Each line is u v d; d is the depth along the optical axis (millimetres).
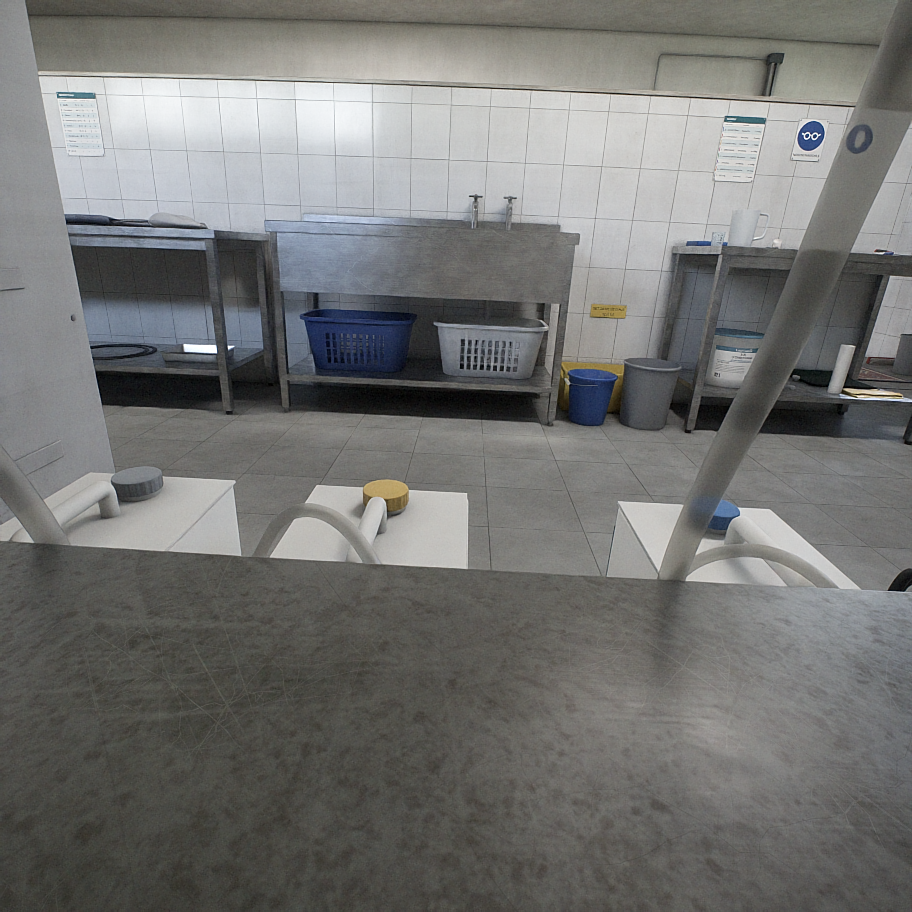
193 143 2743
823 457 2371
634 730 104
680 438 2537
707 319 2431
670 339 2958
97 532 632
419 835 83
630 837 84
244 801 87
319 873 78
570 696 111
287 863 79
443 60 5032
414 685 112
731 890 77
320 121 2686
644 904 75
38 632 122
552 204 2787
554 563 1465
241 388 3055
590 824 86
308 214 2834
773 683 117
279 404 2786
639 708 109
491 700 110
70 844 79
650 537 679
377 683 113
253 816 85
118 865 77
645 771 96
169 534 636
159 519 668
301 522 677
